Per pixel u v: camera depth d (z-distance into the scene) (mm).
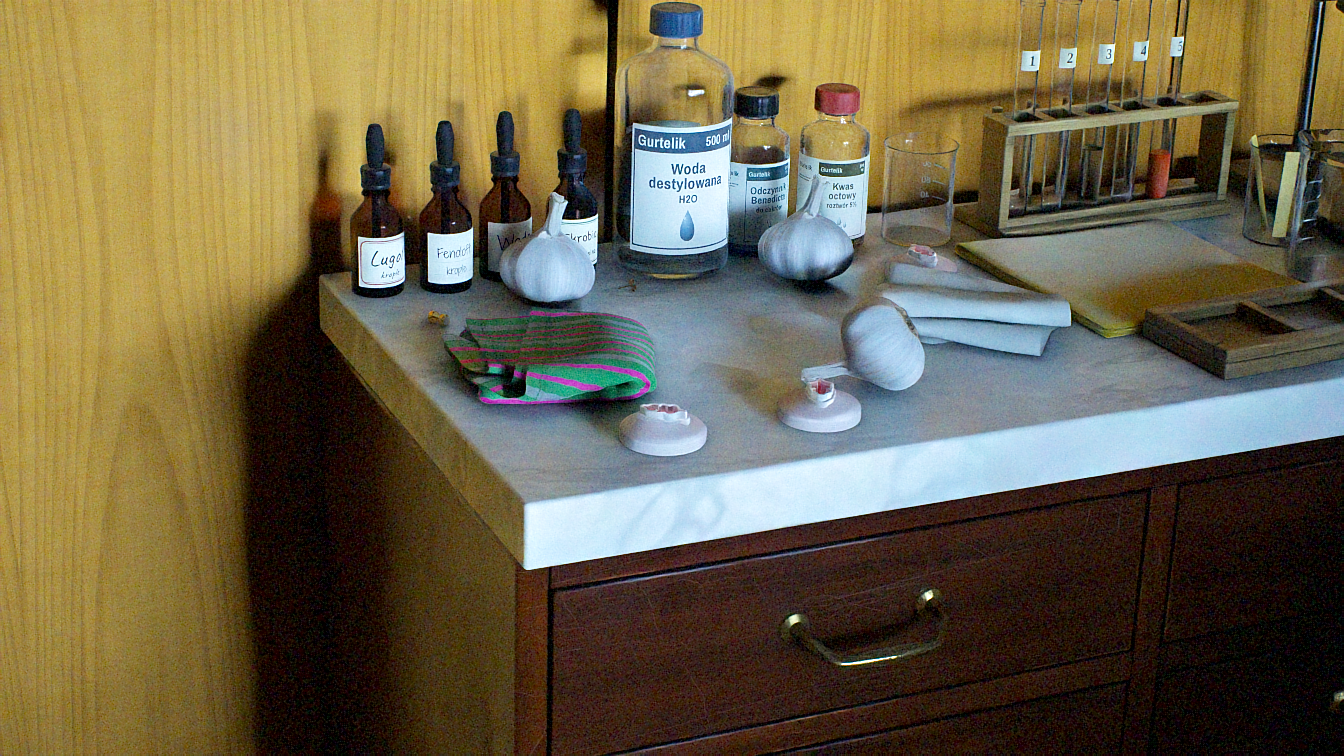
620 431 1376
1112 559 1495
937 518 1428
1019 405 1447
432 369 1474
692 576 1371
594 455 1359
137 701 1713
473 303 1585
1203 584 1534
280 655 1746
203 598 1705
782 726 1436
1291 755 1621
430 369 1474
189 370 1641
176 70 1565
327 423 1656
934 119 1814
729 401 1440
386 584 1569
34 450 1616
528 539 1303
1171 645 1541
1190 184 1831
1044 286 1625
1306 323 1563
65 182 1561
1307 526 1553
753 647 1406
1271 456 1519
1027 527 1459
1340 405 1510
